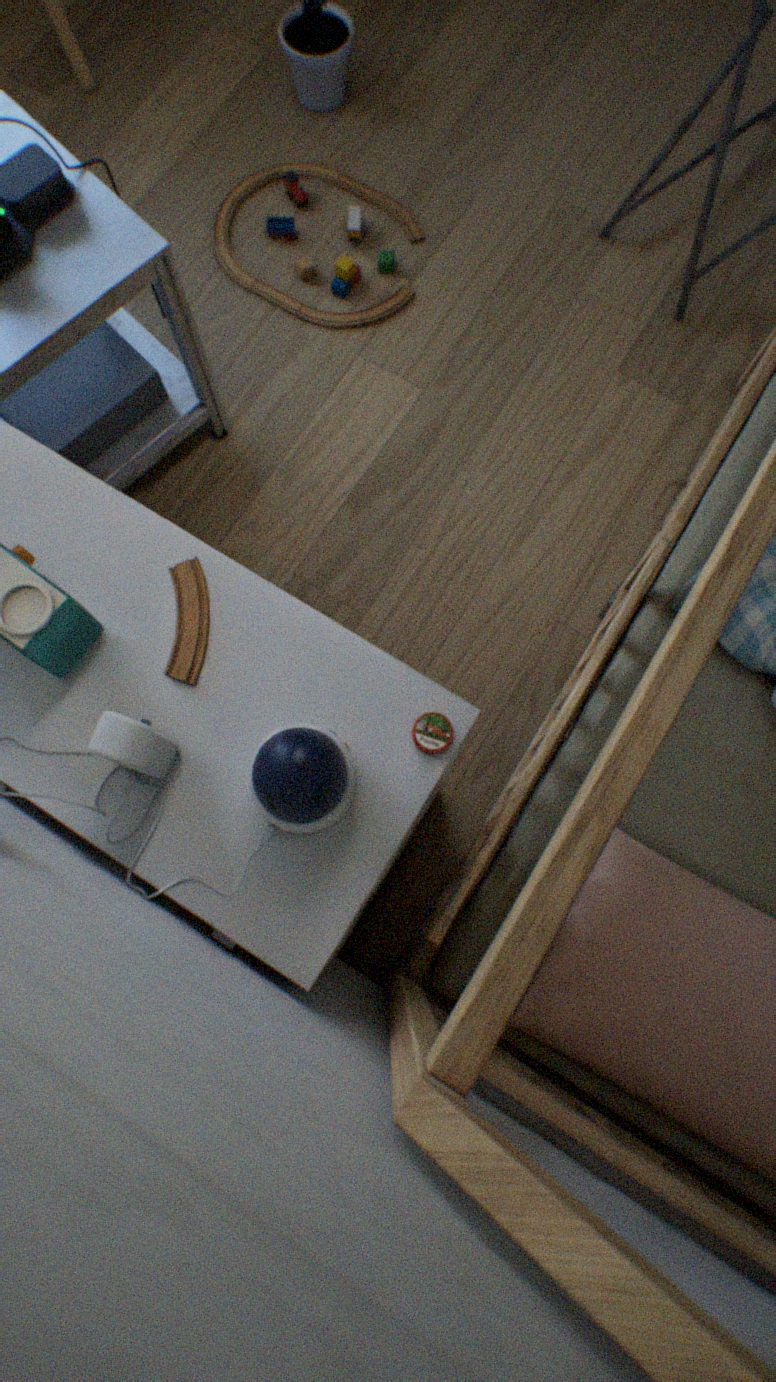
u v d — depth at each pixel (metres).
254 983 0.856
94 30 2.285
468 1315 0.405
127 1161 0.342
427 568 1.865
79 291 1.358
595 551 1.874
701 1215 0.999
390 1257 0.413
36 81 2.239
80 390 1.702
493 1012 0.619
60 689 0.989
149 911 0.874
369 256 2.087
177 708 0.983
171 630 1.008
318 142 2.182
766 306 2.044
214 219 2.104
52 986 0.482
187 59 2.258
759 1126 1.163
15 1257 0.247
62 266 1.371
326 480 1.923
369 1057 0.858
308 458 1.938
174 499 1.912
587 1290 0.461
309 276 2.059
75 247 1.381
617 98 2.217
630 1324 0.441
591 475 1.924
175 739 0.959
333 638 1.004
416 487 1.918
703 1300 0.744
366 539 1.884
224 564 1.030
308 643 1.003
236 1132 0.445
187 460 1.938
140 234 1.388
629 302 2.048
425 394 1.982
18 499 1.055
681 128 1.724
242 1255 0.328
